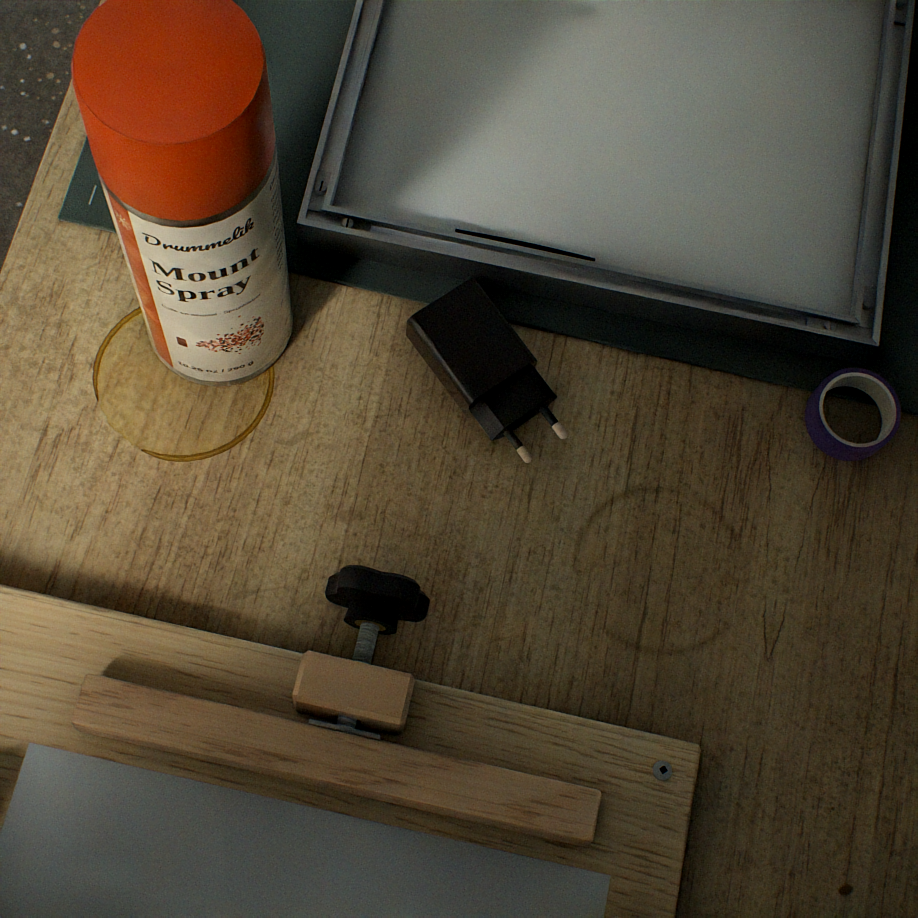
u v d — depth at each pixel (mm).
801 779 631
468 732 609
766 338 692
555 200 706
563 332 692
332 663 590
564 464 672
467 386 656
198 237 538
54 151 707
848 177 723
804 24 752
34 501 647
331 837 590
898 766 636
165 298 592
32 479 651
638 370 691
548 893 589
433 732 608
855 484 680
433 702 612
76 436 659
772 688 644
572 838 582
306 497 657
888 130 728
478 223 699
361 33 725
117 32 489
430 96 721
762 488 676
